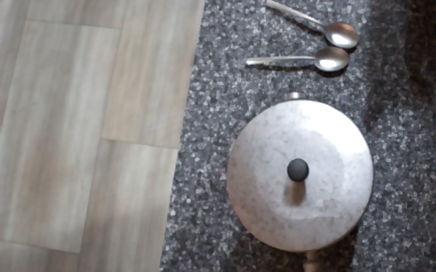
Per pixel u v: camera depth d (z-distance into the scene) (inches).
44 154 75.09
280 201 31.76
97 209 74.05
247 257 37.48
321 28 39.61
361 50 39.38
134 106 75.94
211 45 39.48
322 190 31.83
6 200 74.24
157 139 75.31
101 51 77.04
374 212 37.86
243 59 39.32
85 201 74.20
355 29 39.59
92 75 76.57
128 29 77.45
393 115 38.75
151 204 74.13
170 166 74.81
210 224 37.79
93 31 77.45
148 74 76.54
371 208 37.90
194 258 37.48
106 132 75.47
